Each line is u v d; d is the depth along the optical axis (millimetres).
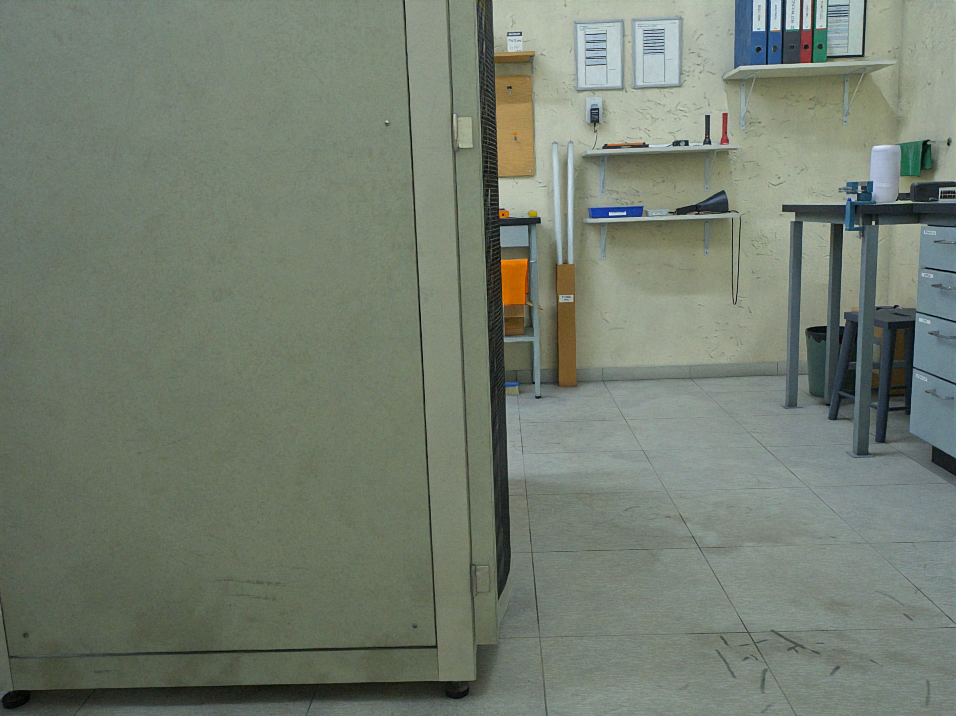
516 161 4161
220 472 1520
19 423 1511
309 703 1609
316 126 1407
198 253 1450
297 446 1508
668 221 4214
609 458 3055
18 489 1534
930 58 3765
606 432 3396
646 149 3920
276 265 1451
